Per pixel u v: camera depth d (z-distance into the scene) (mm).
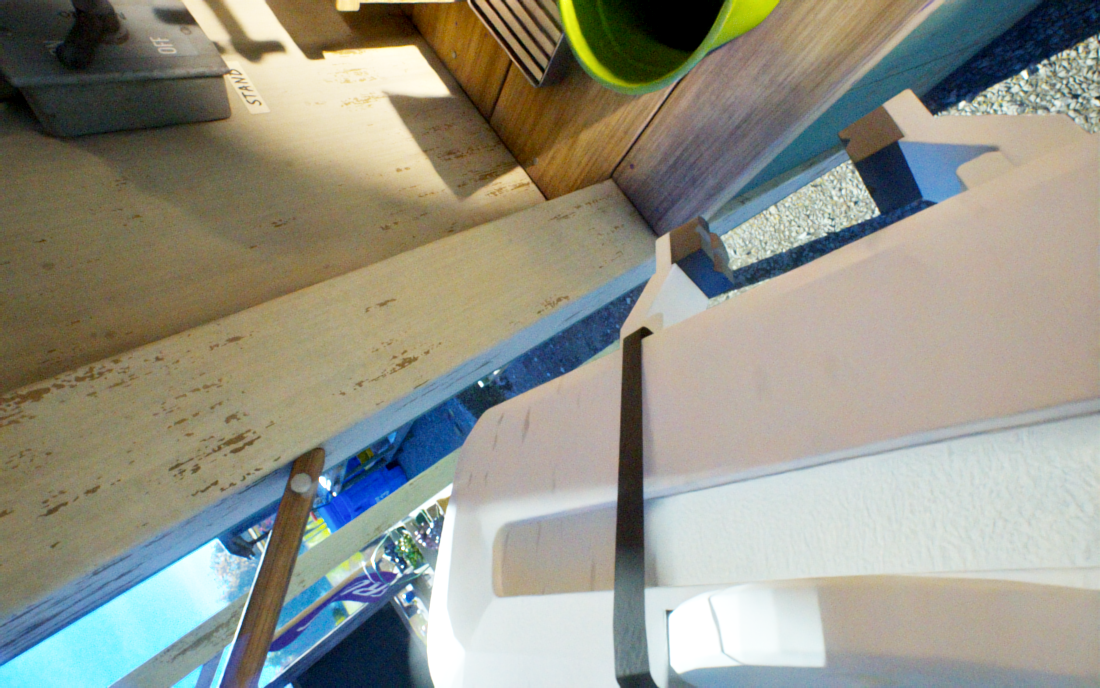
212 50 363
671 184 401
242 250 360
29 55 306
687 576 72
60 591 193
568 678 75
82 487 204
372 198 428
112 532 202
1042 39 801
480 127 528
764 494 71
